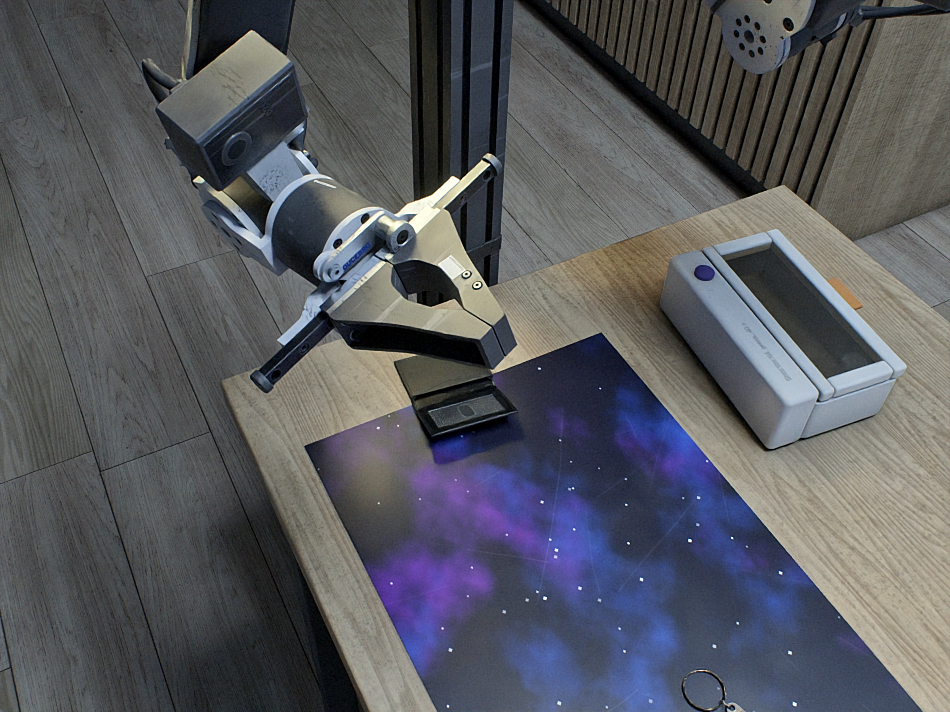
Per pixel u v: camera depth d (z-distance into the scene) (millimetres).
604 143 2392
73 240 2097
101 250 2076
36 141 2346
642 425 815
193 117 459
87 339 1894
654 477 778
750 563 725
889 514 759
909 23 1710
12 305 1955
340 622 686
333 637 690
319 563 718
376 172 2289
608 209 2211
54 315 1938
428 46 756
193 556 1565
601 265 955
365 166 2305
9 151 2316
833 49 1801
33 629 1472
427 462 783
